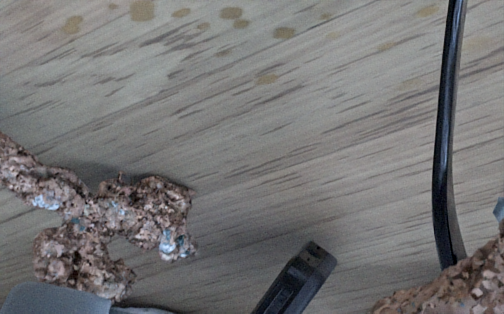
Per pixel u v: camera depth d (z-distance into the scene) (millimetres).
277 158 293
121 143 297
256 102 271
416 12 233
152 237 302
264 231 331
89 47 260
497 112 261
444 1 229
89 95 278
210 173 305
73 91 277
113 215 296
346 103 266
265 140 286
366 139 279
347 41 245
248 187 309
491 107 259
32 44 262
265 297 309
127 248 355
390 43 242
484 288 85
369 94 261
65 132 296
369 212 312
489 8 229
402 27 238
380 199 305
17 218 346
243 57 255
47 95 281
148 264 363
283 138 284
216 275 364
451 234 234
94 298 90
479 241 319
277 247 339
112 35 254
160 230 303
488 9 229
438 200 225
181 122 283
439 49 243
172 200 307
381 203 307
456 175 288
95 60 264
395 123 271
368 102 264
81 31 255
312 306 376
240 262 352
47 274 281
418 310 88
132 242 307
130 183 305
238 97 270
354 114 270
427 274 342
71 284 286
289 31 243
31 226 350
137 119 285
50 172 291
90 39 257
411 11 233
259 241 338
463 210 304
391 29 239
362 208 311
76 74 270
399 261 337
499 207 93
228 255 349
